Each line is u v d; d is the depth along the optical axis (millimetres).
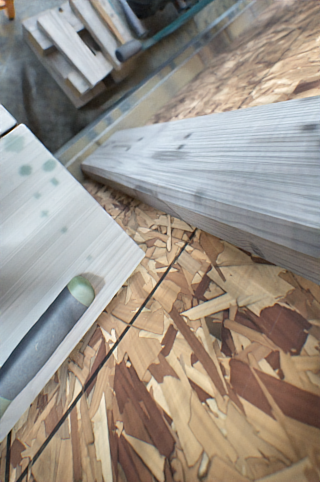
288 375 149
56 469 185
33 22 900
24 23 884
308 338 157
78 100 1010
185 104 799
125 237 275
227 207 219
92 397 213
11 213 217
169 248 303
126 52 888
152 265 297
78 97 958
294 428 131
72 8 883
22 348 203
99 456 175
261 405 146
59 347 235
